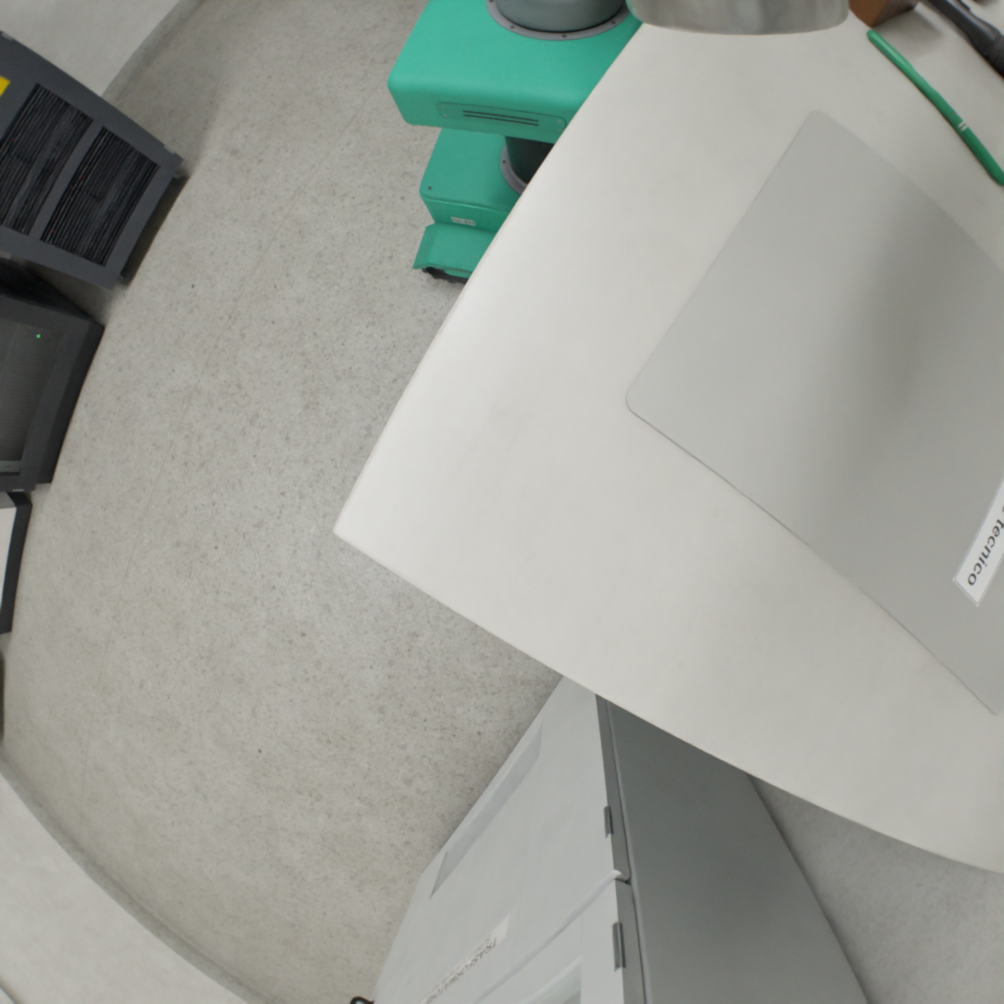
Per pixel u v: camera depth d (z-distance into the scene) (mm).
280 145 1175
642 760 582
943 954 210
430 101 503
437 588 250
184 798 1296
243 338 1201
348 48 1141
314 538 1192
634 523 237
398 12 1118
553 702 964
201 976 1228
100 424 1278
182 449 1236
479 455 245
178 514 1245
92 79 1071
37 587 1352
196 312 1219
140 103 1248
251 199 1189
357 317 1160
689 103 224
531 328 240
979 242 203
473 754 1164
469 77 466
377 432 1163
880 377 215
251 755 1248
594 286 235
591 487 239
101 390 1275
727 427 227
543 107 475
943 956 207
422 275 1137
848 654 225
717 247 227
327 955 1264
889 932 295
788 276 220
